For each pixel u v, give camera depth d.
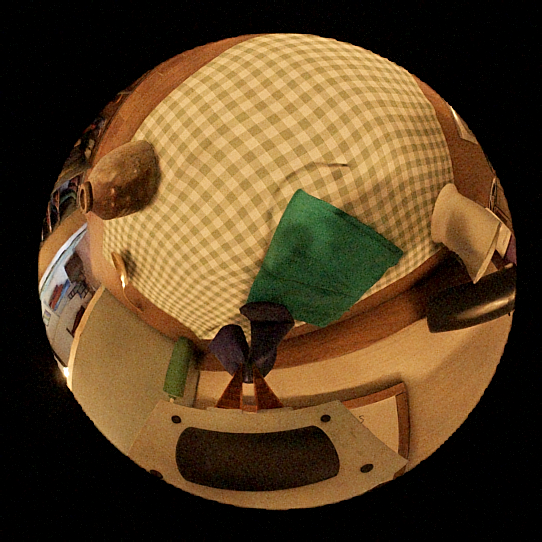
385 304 0.240
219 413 0.058
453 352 0.098
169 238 0.154
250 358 0.160
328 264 0.168
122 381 0.161
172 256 0.172
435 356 0.127
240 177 0.116
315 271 0.171
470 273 0.068
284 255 0.149
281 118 0.079
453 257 0.164
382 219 0.137
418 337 0.176
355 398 0.169
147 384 0.230
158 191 0.112
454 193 0.073
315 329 0.299
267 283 0.179
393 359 0.186
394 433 0.074
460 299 0.088
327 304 0.217
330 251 0.158
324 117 0.075
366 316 0.251
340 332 0.264
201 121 0.073
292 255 0.151
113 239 0.142
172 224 0.142
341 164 0.105
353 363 0.231
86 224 0.729
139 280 0.205
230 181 0.118
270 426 0.053
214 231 0.152
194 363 0.424
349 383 0.207
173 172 0.100
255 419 0.058
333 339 0.262
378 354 0.212
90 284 1.673
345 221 0.127
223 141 0.090
